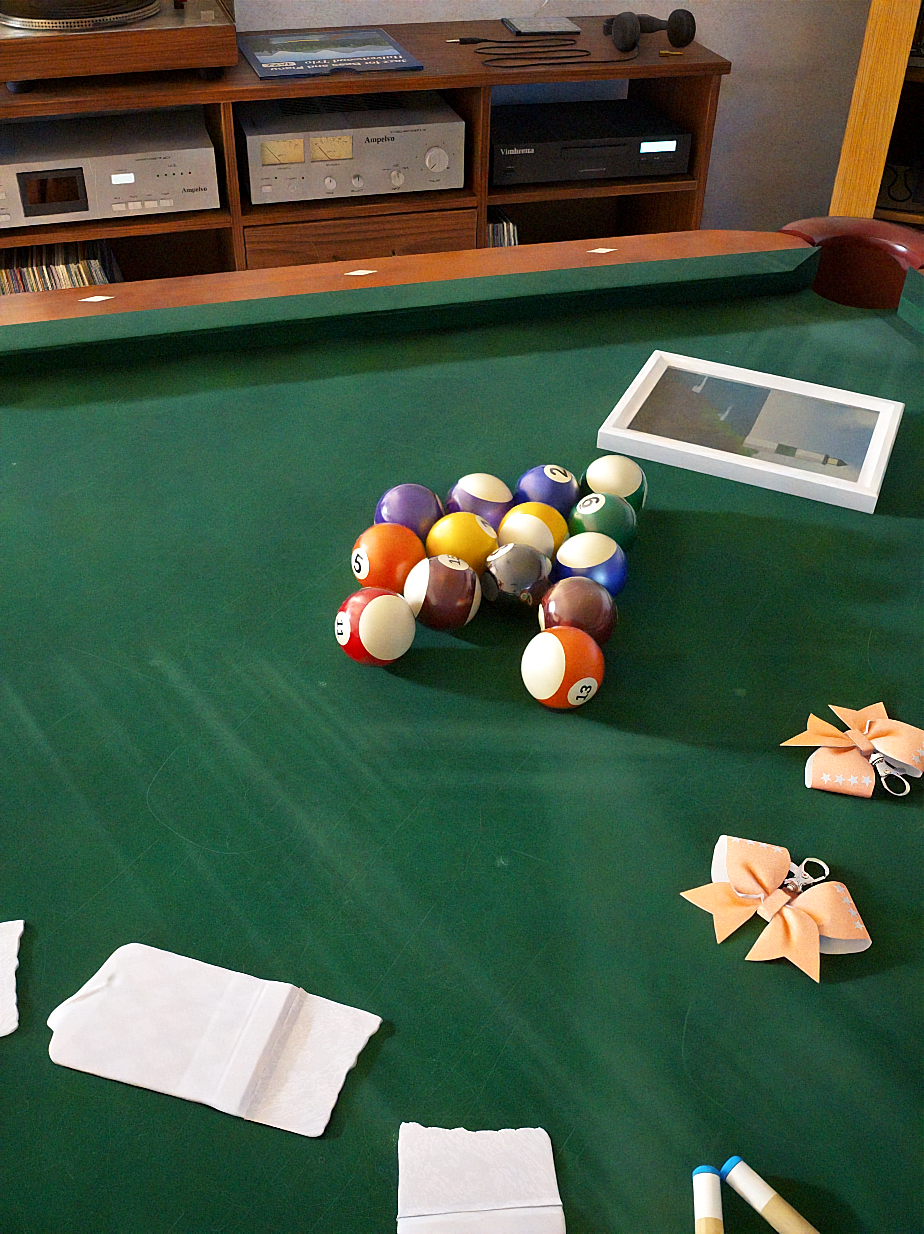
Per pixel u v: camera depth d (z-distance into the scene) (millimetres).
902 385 1199
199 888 692
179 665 844
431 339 1254
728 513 1009
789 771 775
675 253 1347
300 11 2512
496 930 674
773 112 2951
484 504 927
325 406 1138
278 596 908
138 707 810
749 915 679
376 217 2373
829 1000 642
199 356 1214
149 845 716
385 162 2334
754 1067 610
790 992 645
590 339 1262
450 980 648
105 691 821
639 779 767
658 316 1311
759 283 1333
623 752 786
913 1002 641
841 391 1144
